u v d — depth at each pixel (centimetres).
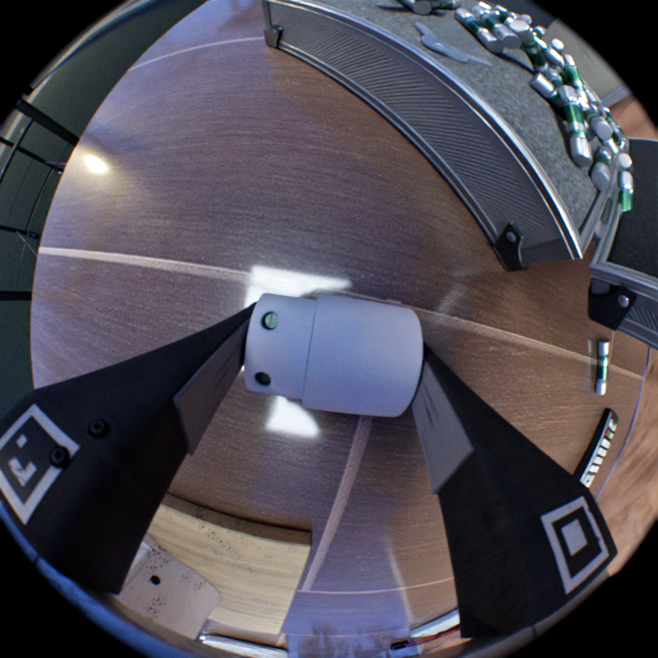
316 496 12.0
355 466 12.0
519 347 12.1
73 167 9.7
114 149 10.0
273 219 11.1
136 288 10.9
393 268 11.5
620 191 5.0
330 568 12.5
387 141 11.0
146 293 10.9
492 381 12.1
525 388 12.3
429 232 11.4
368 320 7.8
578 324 12.3
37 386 10.6
